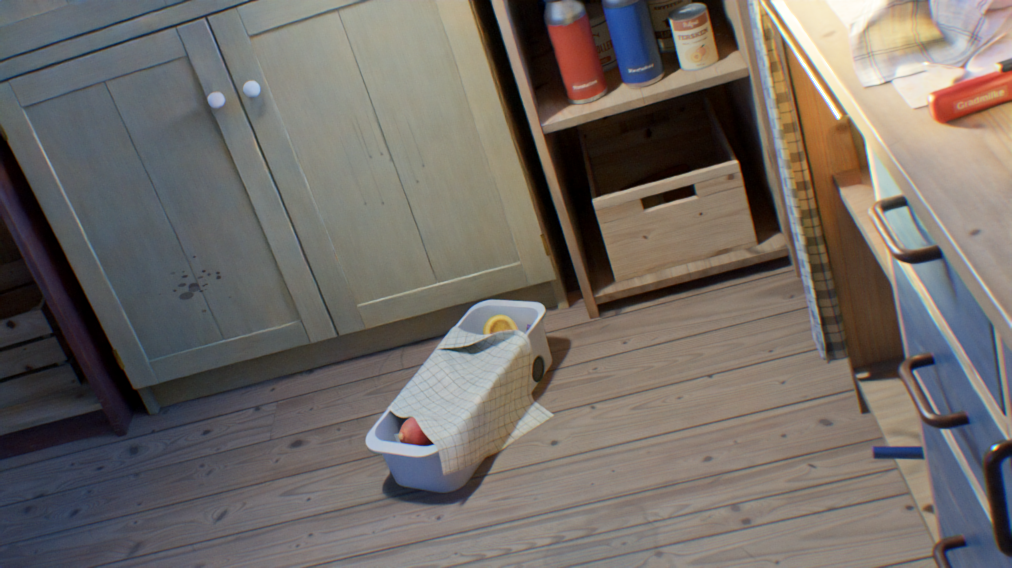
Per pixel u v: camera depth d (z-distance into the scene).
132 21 2.538
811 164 2.006
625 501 2.228
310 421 2.766
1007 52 1.291
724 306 2.626
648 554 2.102
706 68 2.522
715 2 2.740
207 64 2.571
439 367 2.568
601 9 2.662
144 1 2.518
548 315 2.814
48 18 2.545
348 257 2.768
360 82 2.579
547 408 2.528
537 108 2.596
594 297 2.724
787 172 1.971
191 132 2.650
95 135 2.665
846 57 1.404
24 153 2.686
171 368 2.921
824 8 1.534
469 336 2.618
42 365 3.007
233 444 2.788
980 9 1.344
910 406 2.049
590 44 2.519
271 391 2.924
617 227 2.682
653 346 2.588
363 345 2.913
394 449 2.380
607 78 2.639
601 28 2.634
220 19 2.525
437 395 2.515
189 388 2.995
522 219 2.695
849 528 2.008
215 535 2.531
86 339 2.902
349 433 2.679
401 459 2.412
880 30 1.372
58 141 2.677
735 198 2.637
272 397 2.901
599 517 2.215
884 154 1.228
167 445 2.873
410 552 2.298
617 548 2.137
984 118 1.201
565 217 2.634
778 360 2.419
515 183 2.657
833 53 1.423
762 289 2.633
